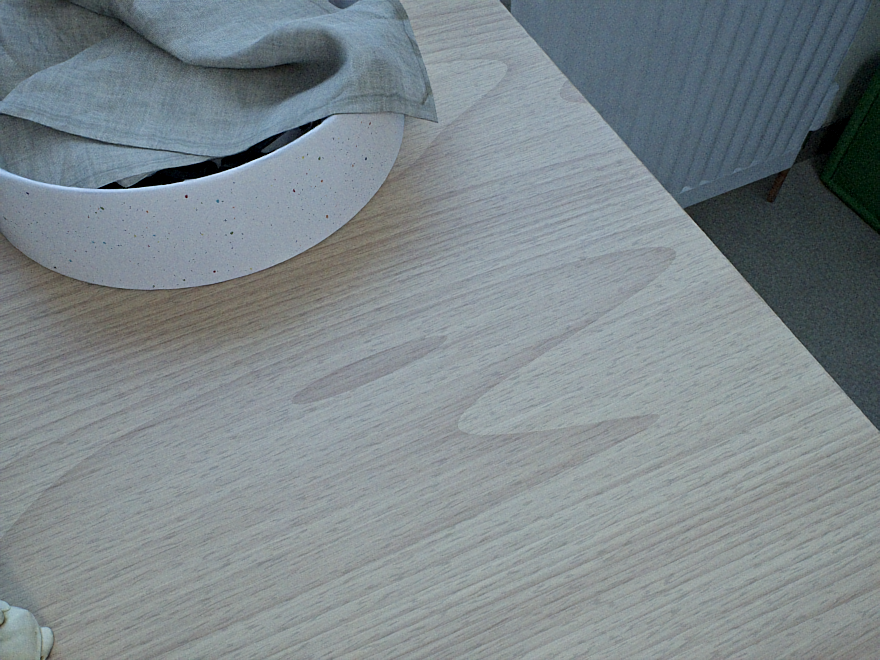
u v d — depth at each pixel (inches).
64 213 13.14
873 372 47.31
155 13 15.61
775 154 48.25
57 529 11.94
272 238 14.35
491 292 14.46
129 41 16.08
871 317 49.67
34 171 14.99
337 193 14.75
